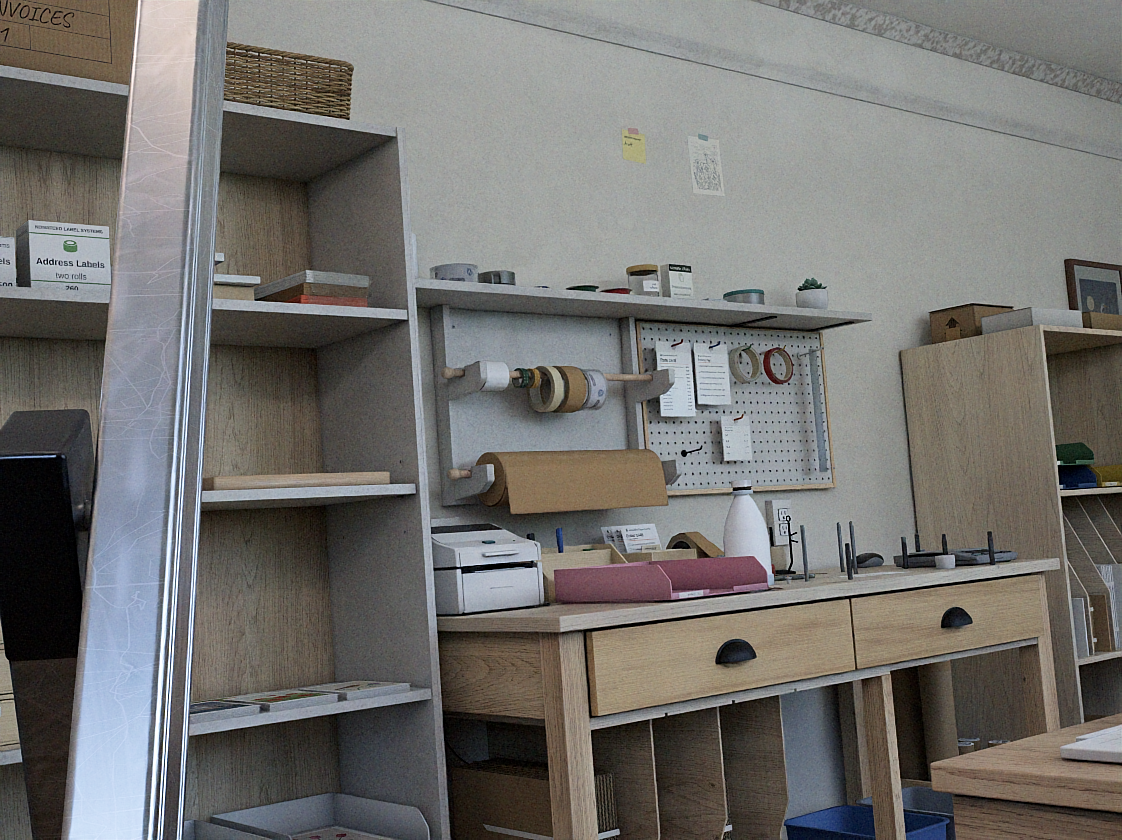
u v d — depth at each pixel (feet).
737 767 9.004
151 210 1.506
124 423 1.399
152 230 1.496
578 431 10.379
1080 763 3.879
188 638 1.454
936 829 9.704
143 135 1.545
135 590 1.329
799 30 12.688
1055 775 3.746
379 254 8.432
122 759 1.262
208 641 8.337
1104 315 12.841
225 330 8.100
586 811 7.466
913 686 11.891
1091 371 13.595
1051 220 15.074
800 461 11.894
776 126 12.324
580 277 10.641
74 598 1.398
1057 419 13.881
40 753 1.457
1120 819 3.633
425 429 9.572
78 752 1.261
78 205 8.140
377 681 8.446
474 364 9.279
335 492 7.761
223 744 8.322
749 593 8.421
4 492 1.352
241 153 8.391
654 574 8.132
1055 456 11.822
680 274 10.792
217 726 7.141
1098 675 13.536
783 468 11.746
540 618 7.504
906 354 12.985
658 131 11.368
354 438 8.660
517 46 10.507
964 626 9.698
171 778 1.335
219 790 8.272
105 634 1.308
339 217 8.806
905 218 13.387
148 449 1.390
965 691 12.481
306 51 9.316
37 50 7.006
